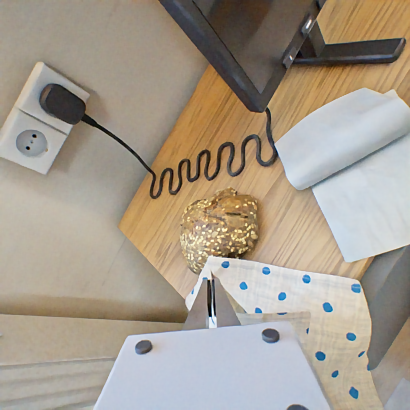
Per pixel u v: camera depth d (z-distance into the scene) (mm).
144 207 479
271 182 329
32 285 475
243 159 363
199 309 147
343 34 334
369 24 315
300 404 64
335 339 237
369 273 251
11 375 371
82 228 491
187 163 434
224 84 452
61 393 445
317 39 315
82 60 391
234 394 71
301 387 71
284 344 87
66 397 450
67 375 440
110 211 512
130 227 486
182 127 487
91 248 518
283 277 279
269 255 299
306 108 332
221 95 447
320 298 248
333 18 352
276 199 317
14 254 437
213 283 178
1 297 451
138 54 434
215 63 255
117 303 612
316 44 318
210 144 423
